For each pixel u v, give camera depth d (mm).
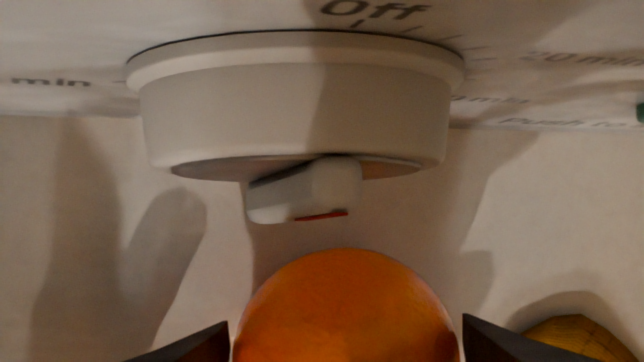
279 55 162
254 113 164
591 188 319
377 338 244
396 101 169
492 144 303
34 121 260
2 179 262
